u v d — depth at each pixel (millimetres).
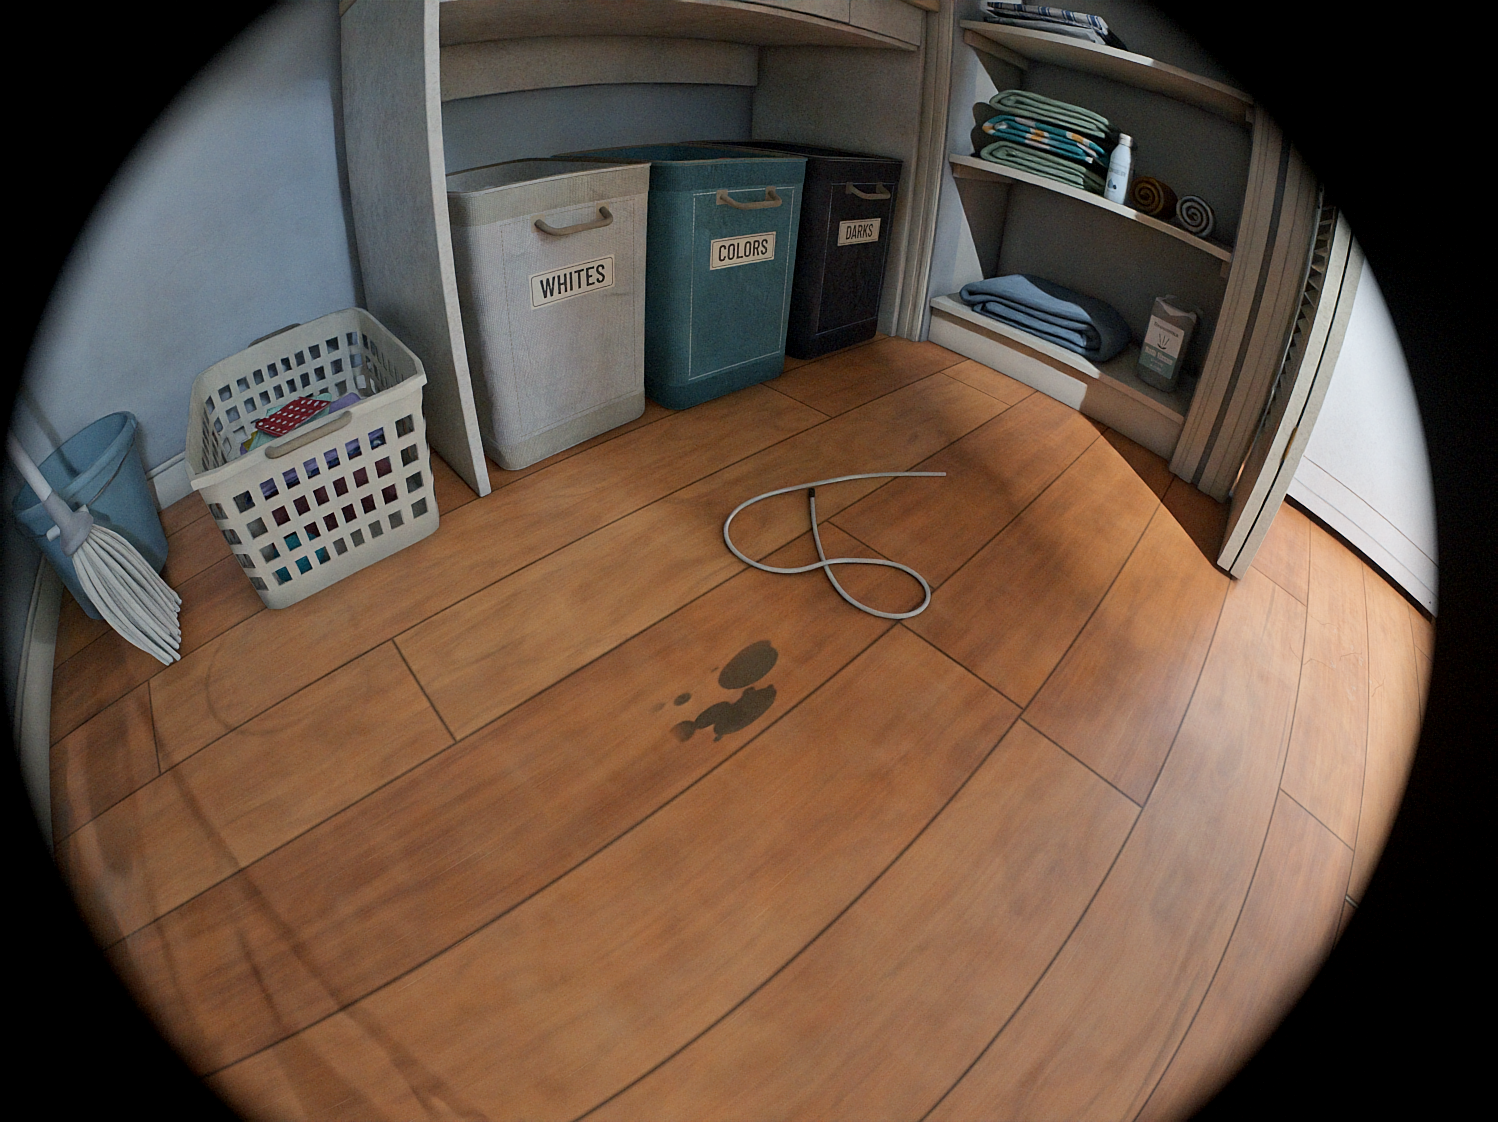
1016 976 452
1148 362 1135
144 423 854
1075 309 1200
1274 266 723
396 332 985
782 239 1075
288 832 530
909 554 883
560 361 956
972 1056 399
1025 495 1008
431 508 874
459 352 805
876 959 479
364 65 658
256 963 412
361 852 529
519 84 1000
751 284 1095
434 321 809
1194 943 437
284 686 672
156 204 651
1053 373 1287
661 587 824
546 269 843
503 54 930
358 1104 334
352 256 1030
